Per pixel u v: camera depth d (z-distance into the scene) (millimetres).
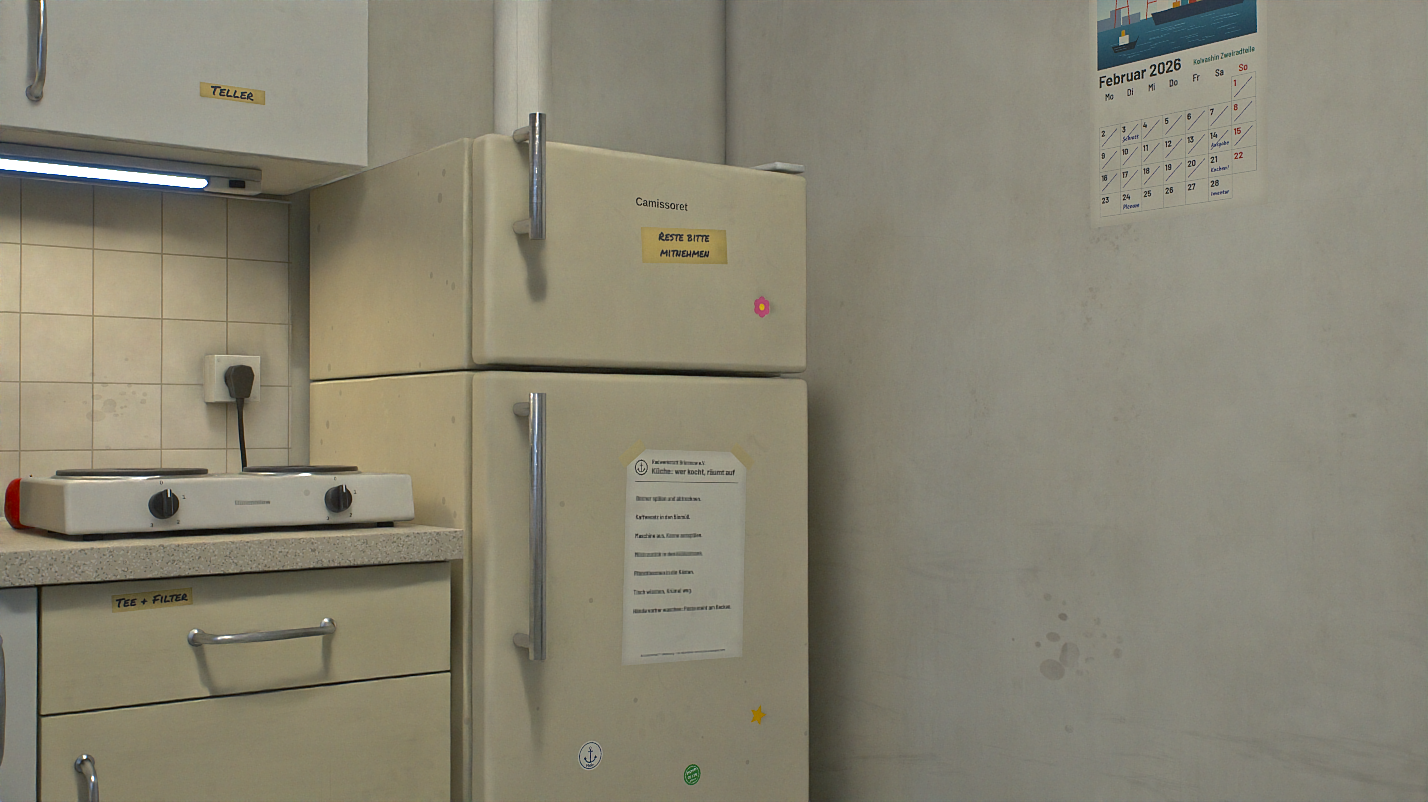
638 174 2049
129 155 2037
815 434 2719
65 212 2176
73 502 1715
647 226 2057
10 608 1597
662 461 2065
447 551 1893
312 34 2086
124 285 2226
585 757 1981
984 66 2396
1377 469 1862
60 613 1627
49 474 2157
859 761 2617
